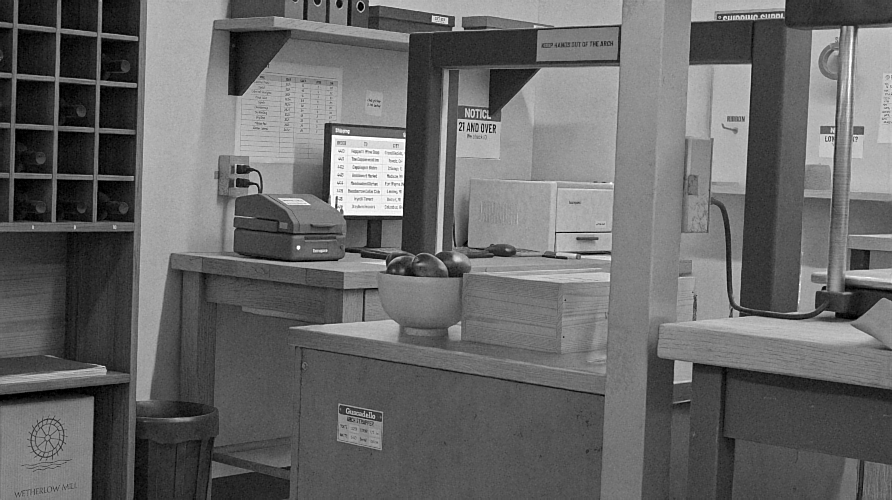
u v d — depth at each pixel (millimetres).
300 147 4619
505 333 2342
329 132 4490
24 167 3662
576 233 4946
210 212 4384
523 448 2172
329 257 4164
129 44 3829
